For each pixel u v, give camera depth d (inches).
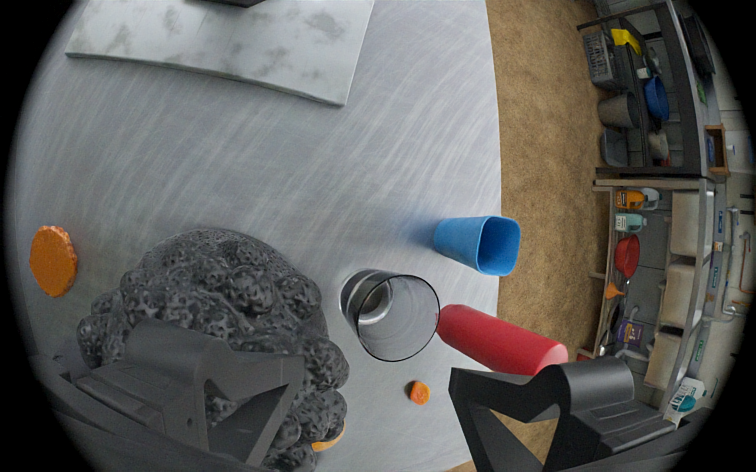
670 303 57.69
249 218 13.83
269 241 14.26
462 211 18.20
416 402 17.72
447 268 18.07
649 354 71.23
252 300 8.13
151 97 11.47
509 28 64.56
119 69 10.52
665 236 75.47
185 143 12.40
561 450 2.00
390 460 17.75
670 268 58.54
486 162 18.69
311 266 15.10
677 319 55.09
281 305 9.84
